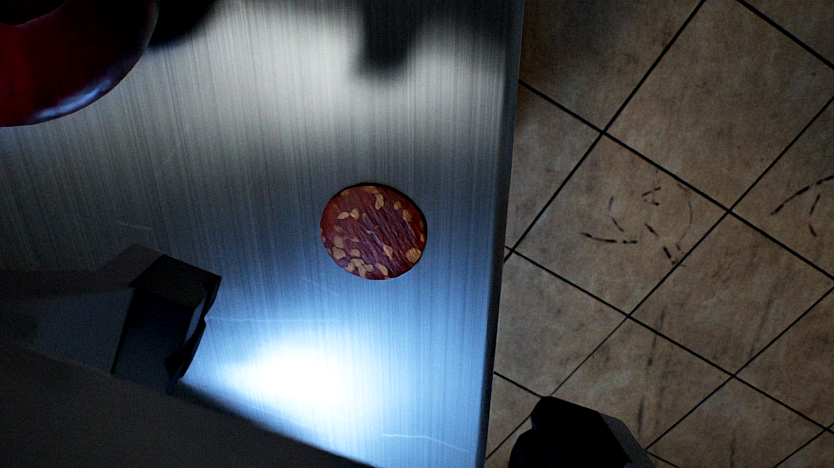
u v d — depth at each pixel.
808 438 1.316
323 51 0.157
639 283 1.189
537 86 1.034
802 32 0.923
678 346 1.248
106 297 0.070
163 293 0.076
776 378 1.249
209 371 0.222
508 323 1.285
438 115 0.161
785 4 0.908
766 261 1.123
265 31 0.157
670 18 0.946
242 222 0.187
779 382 1.253
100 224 0.197
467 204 0.172
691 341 1.237
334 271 0.191
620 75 1.002
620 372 1.303
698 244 1.131
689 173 1.065
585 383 1.333
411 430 0.221
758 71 0.963
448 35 0.150
